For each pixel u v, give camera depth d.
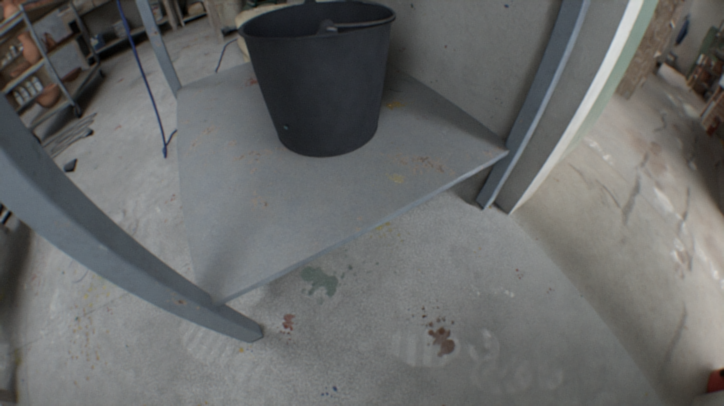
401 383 0.475
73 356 0.409
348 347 0.526
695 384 0.300
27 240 0.620
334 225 0.446
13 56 1.282
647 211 0.745
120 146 0.986
